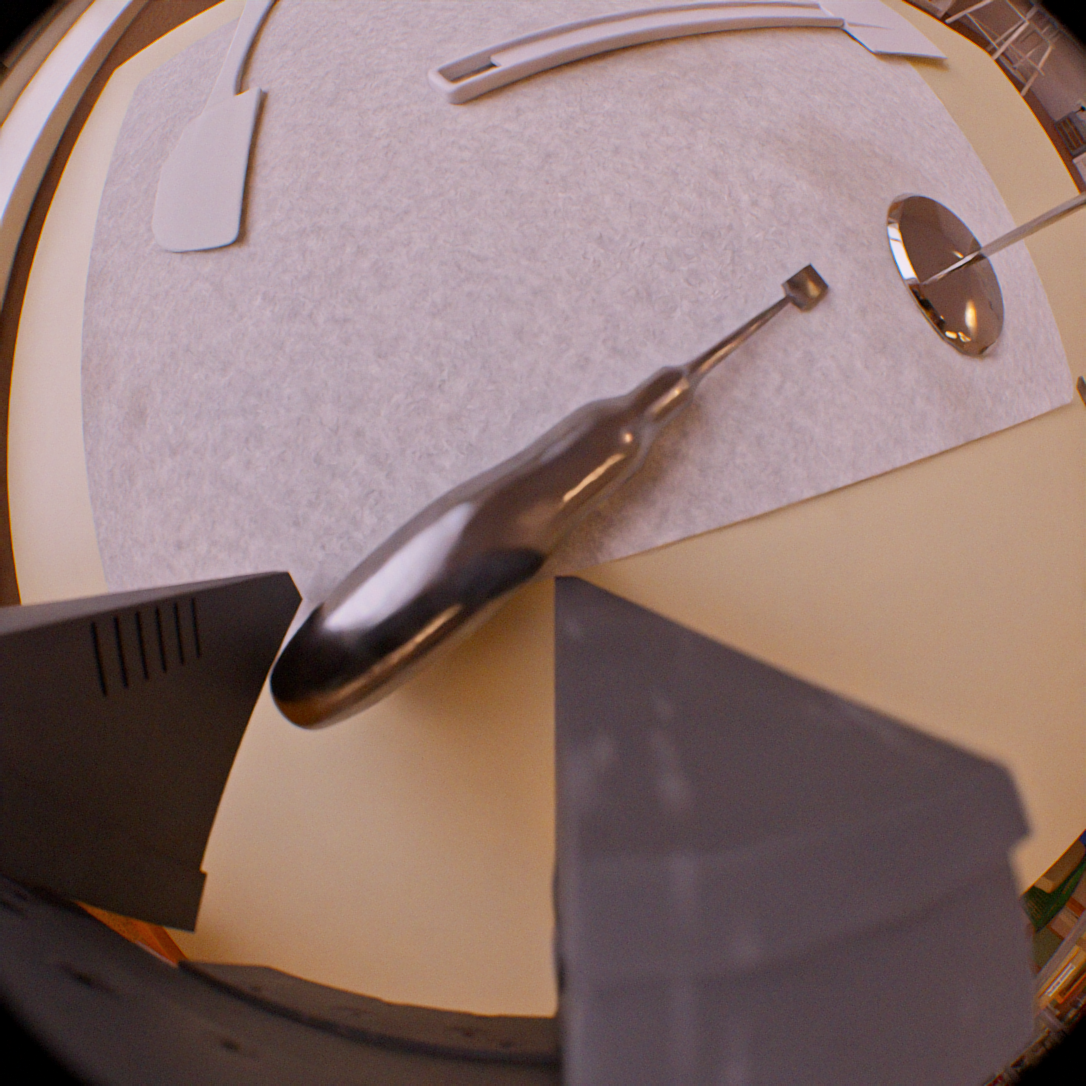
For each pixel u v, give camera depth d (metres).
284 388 0.110
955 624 0.121
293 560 0.113
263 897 0.123
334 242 0.108
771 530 0.118
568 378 0.112
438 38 0.103
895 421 0.114
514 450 0.113
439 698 0.119
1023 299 0.112
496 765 0.120
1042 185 0.110
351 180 0.107
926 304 0.108
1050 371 0.114
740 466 0.114
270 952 0.125
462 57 0.096
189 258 0.106
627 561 0.118
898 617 0.120
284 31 0.098
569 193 0.109
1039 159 0.108
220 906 0.123
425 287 0.110
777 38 0.104
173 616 0.062
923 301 0.108
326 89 0.103
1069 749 0.131
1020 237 0.071
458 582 0.086
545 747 0.120
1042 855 0.138
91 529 0.113
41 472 0.111
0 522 0.122
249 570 0.113
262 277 0.108
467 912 0.124
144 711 0.051
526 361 0.112
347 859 0.122
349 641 0.084
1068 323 0.116
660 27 0.096
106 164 0.102
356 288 0.109
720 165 0.109
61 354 0.108
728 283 0.111
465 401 0.112
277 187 0.106
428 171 0.107
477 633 0.118
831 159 0.108
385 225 0.108
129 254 0.105
